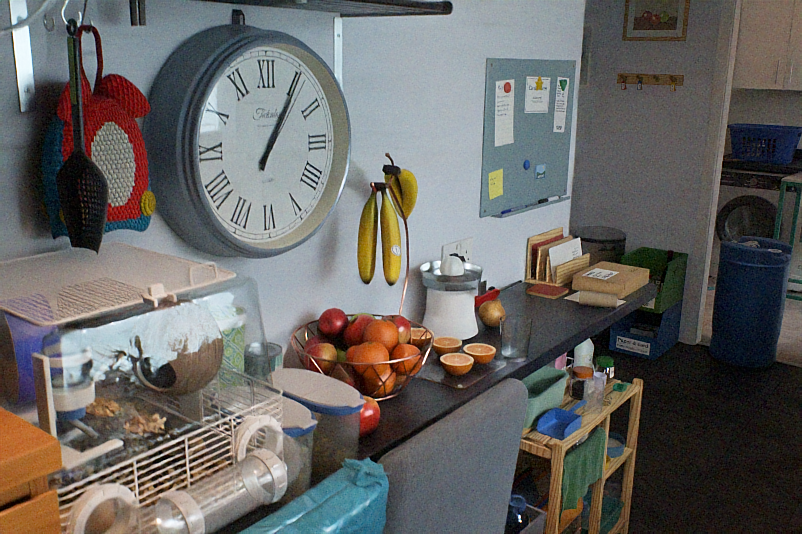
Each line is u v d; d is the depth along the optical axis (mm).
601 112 4623
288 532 940
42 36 1146
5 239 1154
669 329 4399
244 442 1033
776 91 5926
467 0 1986
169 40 1317
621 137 4576
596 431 2343
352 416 1415
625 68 4484
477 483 1342
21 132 1146
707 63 4205
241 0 1299
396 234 1608
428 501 1204
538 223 2507
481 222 2225
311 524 960
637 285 2423
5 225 1150
